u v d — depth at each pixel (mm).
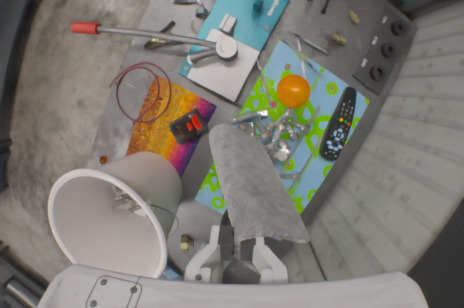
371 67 490
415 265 263
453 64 328
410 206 340
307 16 485
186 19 508
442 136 320
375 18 466
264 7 475
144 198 384
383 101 525
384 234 372
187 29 515
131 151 611
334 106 541
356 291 86
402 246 316
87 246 462
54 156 1612
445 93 338
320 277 487
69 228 435
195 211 648
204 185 623
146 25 517
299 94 469
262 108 540
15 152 1641
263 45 502
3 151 1653
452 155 285
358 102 532
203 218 653
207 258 119
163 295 91
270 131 544
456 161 272
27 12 1287
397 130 461
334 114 519
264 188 174
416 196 335
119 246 525
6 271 1866
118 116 587
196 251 688
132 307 85
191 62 488
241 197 154
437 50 386
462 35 310
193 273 110
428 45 423
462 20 312
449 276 199
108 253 490
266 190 173
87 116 1500
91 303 84
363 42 488
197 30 515
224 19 463
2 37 1163
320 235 583
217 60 500
